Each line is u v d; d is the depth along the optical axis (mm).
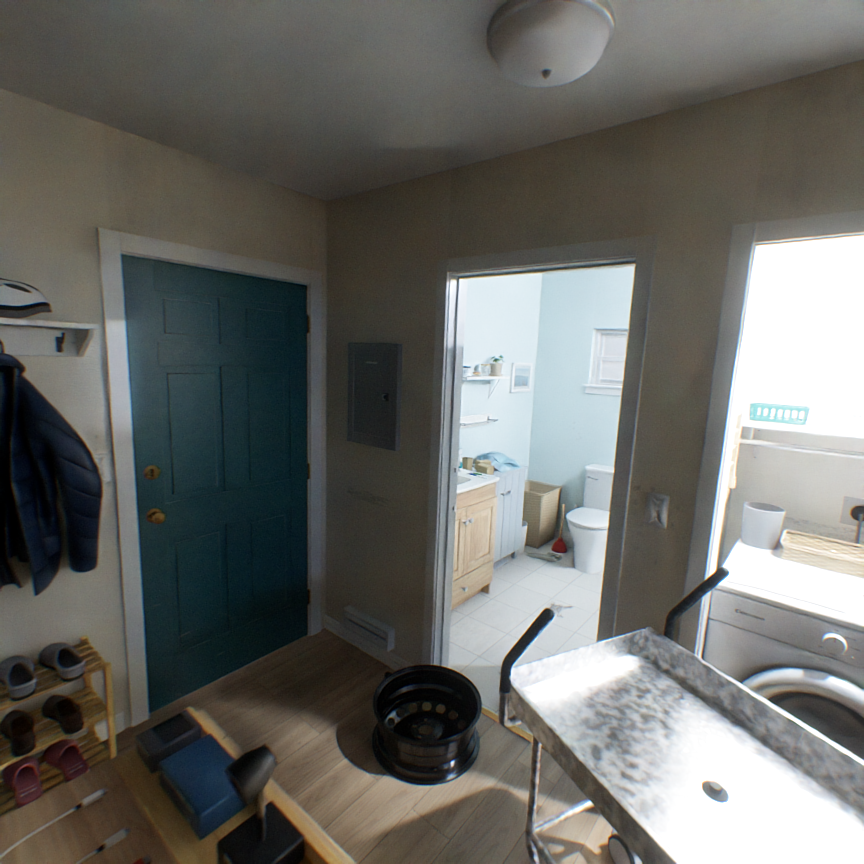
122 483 1968
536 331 4506
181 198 2012
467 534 3094
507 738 2151
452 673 2290
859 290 1915
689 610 1611
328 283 2613
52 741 1687
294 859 709
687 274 1530
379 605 2616
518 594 3467
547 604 3343
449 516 2321
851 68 1252
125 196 1860
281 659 2632
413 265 2228
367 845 1663
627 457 1688
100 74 1451
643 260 1591
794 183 1344
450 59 1299
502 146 1812
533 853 1435
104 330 1855
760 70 1297
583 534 3732
